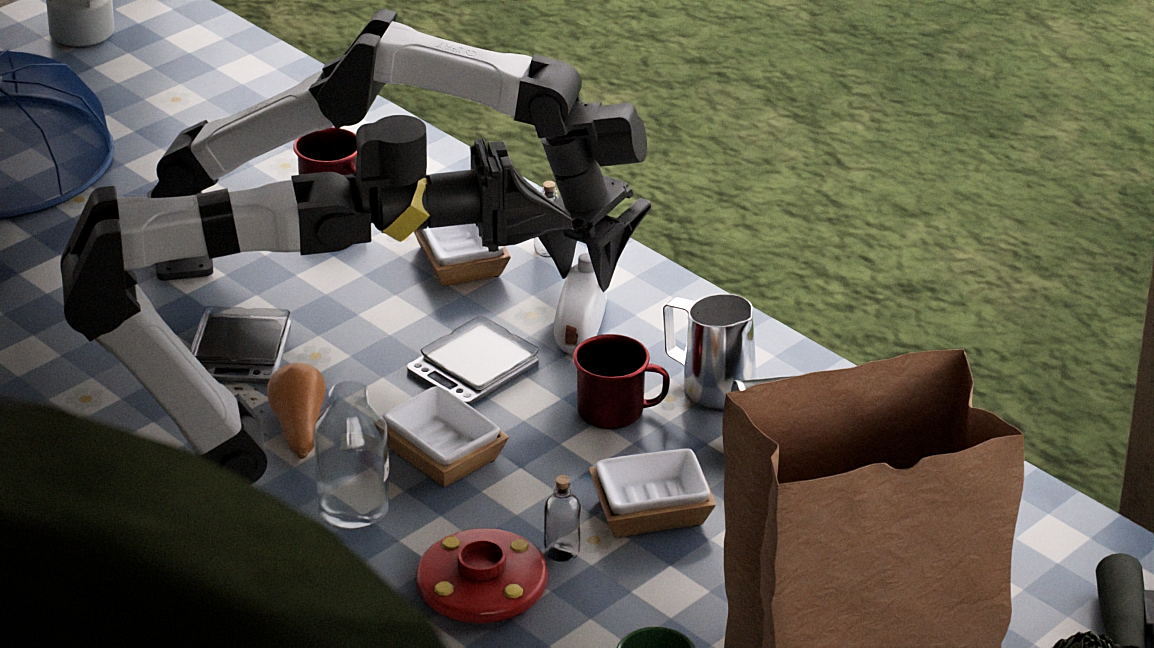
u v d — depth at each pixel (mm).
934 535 2667
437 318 3390
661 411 3247
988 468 2651
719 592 2973
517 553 2974
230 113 3788
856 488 2603
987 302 4840
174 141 3460
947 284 4884
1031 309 4828
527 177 5129
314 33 5564
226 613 437
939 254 4966
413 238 3540
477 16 5654
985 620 2745
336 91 3315
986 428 2699
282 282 3442
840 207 5087
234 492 490
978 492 2658
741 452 2689
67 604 416
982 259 4958
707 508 3045
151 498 471
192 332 3342
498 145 2888
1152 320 3477
